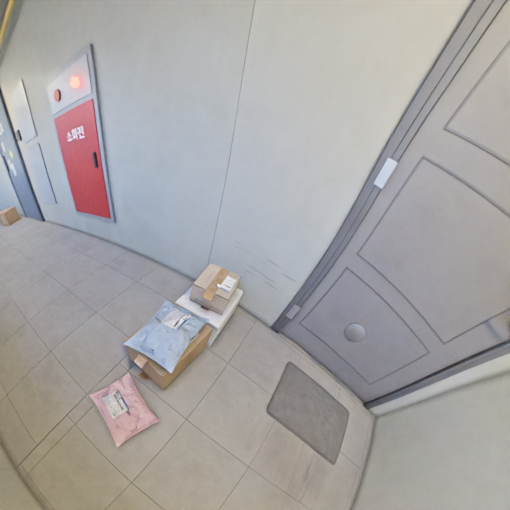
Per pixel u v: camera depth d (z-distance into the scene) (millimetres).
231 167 554
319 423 788
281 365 972
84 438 793
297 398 867
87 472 717
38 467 708
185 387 919
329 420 789
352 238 422
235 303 938
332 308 702
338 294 632
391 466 427
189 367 971
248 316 1146
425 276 229
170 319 771
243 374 949
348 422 771
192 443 788
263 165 462
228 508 634
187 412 858
